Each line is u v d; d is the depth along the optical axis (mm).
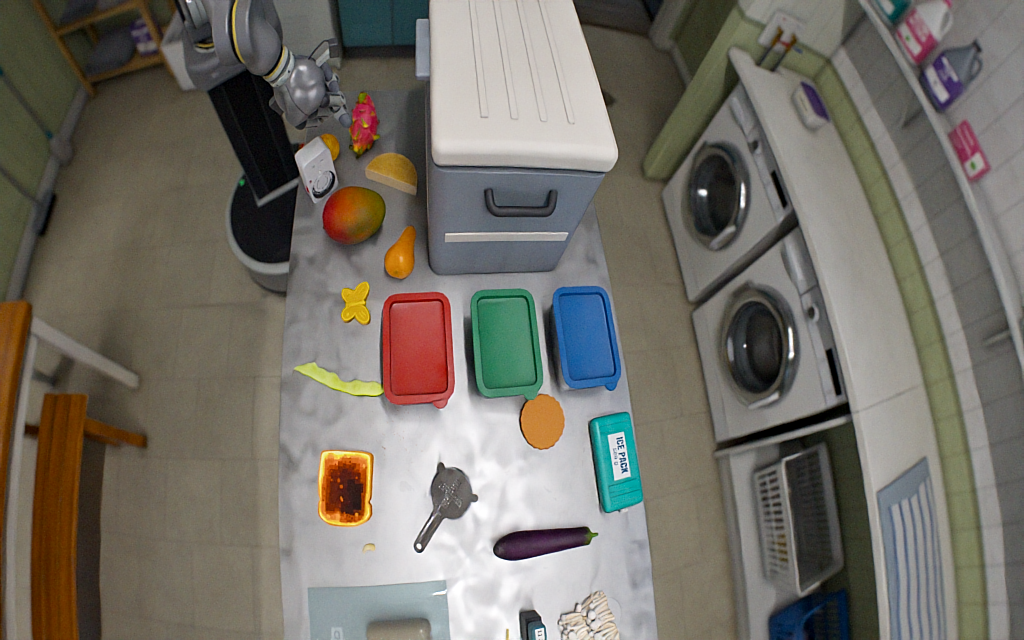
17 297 1384
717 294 1806
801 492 1624
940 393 1019
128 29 1833
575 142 595
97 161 1749
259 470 1473
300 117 618
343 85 2156
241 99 1149
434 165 601
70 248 1563
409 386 724
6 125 1210
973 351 875
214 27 445
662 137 2071
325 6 1812
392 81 2216
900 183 1177
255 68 522
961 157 791
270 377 1598
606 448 788
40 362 1352
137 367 1480
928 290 1079
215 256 1715
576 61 662
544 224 755
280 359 1630
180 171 1821
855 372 1025
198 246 1714
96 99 1880
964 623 758
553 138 590
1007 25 573
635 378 1873
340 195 799
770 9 1284
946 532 903
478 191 649
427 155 792
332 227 799
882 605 800
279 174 1514
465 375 825
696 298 2027
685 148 2071
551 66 645
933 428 1039
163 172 1802
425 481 747
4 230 1275
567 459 803
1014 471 667
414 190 923
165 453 1402
